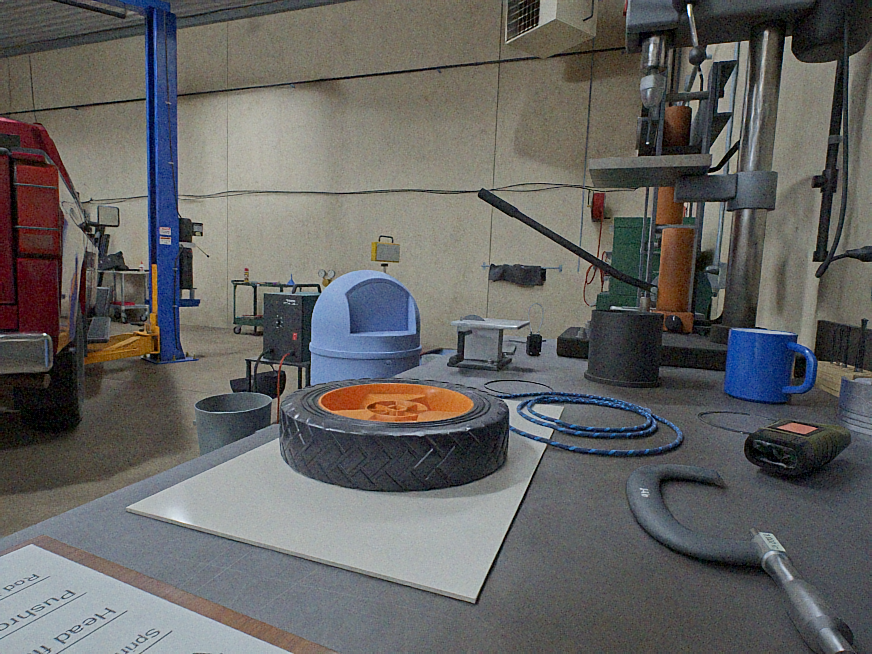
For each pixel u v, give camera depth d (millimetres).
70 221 2514
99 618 220
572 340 1032
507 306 7073
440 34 7092
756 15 952
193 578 258
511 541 307
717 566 288
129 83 9094
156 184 5317
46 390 2749
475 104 7002
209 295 8855
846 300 1088
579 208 6644
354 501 345
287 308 2731
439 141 7219
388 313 2082
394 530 308
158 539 293
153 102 5448
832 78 1260
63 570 253
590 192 6577
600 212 6222
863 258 834
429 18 7127
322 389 483
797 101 1519
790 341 683
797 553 306
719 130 1368
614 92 6391
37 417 2947
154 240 5585
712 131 1380
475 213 7124
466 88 7027
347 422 379
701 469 408
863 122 1071
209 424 2248
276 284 8000
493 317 7154
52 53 9688
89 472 2568
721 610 249
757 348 691
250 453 426
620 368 773
